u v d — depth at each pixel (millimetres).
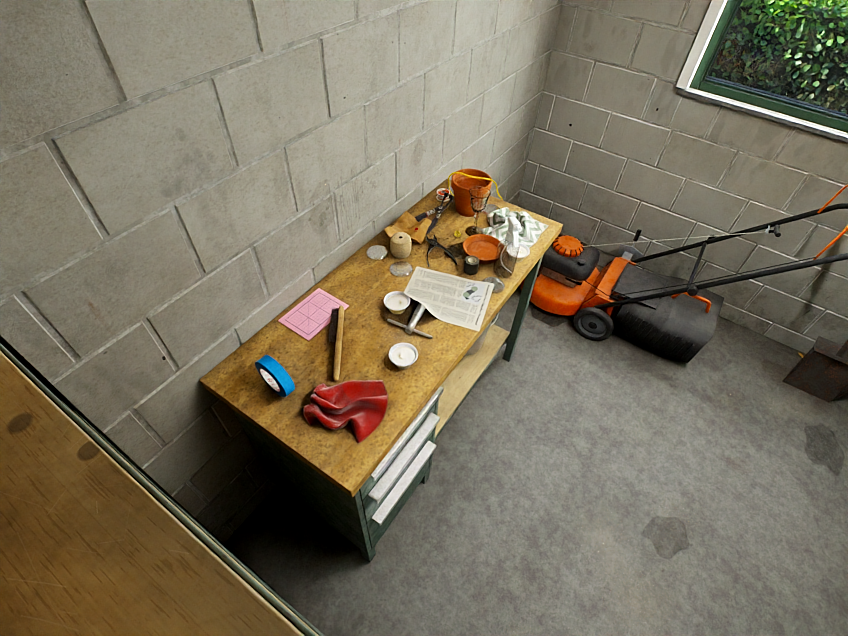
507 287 1534
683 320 2264
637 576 1758
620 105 2304
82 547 173
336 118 1247
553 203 2891
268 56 979
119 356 998
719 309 2332
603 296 2403
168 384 1157
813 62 4031
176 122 871
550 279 2636
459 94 1741
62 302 840
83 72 705
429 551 1788
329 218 1413
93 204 810
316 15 1029
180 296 1068
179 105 861
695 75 2057
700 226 2456
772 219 2232
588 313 2427
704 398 2326
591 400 2288
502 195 2706
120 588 164
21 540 173
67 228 790
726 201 2302
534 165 2793
